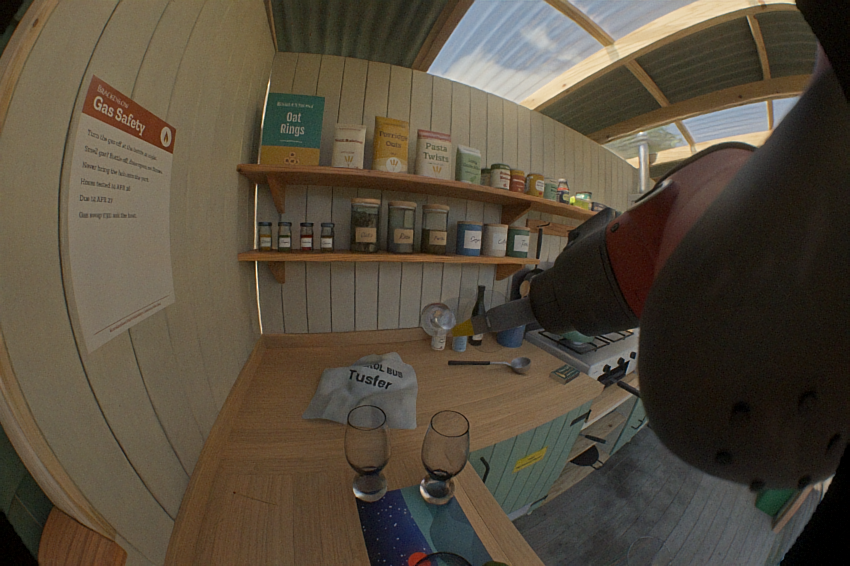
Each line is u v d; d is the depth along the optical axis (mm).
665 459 927
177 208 322
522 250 989
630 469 973
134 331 214
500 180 865
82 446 79
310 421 537
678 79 602
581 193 1107
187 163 333
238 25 352
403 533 283
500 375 799
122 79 125
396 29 766
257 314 832
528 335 1119
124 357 187
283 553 213
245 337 686
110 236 172
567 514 815
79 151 100
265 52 586
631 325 131
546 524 788
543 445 663
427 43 765
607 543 564
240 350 630
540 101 1026
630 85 822
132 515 97
